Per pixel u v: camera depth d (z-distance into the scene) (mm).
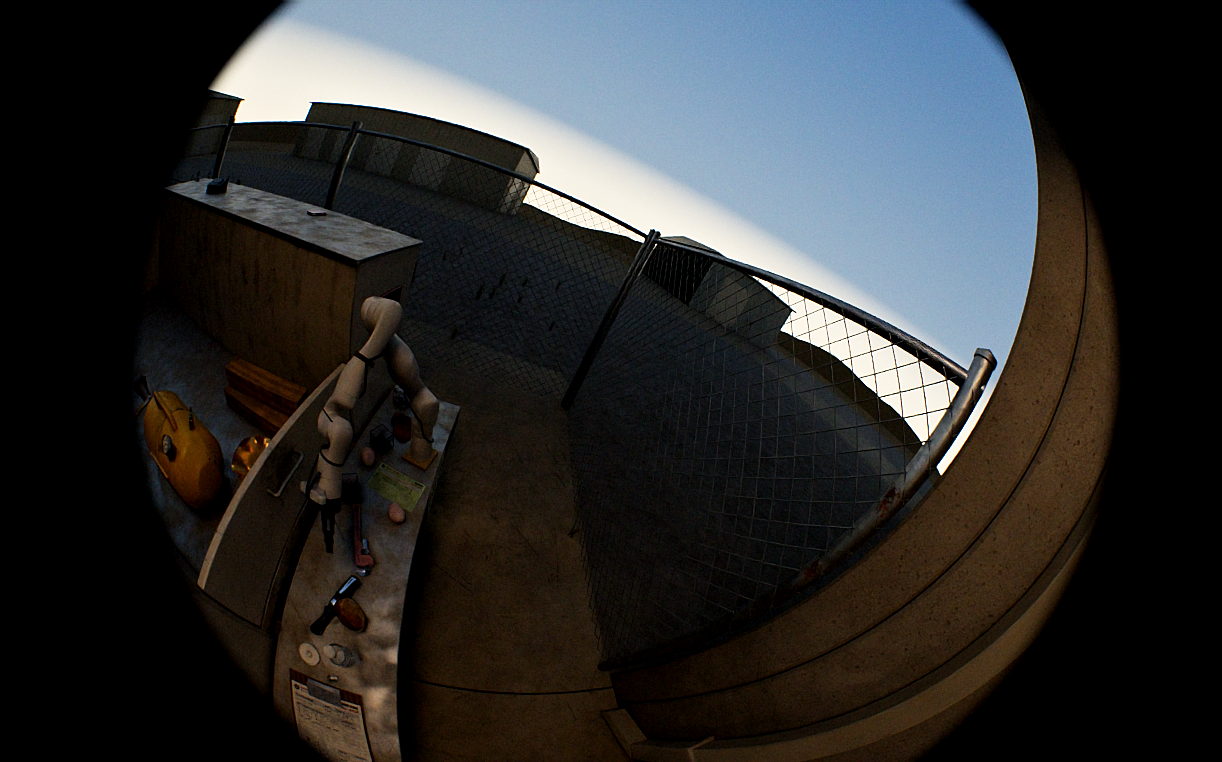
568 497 1890
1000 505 161
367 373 513
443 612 808
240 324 421
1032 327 154
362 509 629
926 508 327
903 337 467
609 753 418
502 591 1074
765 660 442
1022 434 156
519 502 1644
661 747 344
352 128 1099
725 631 565
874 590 338
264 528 215
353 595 380
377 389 986
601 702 696
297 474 410
